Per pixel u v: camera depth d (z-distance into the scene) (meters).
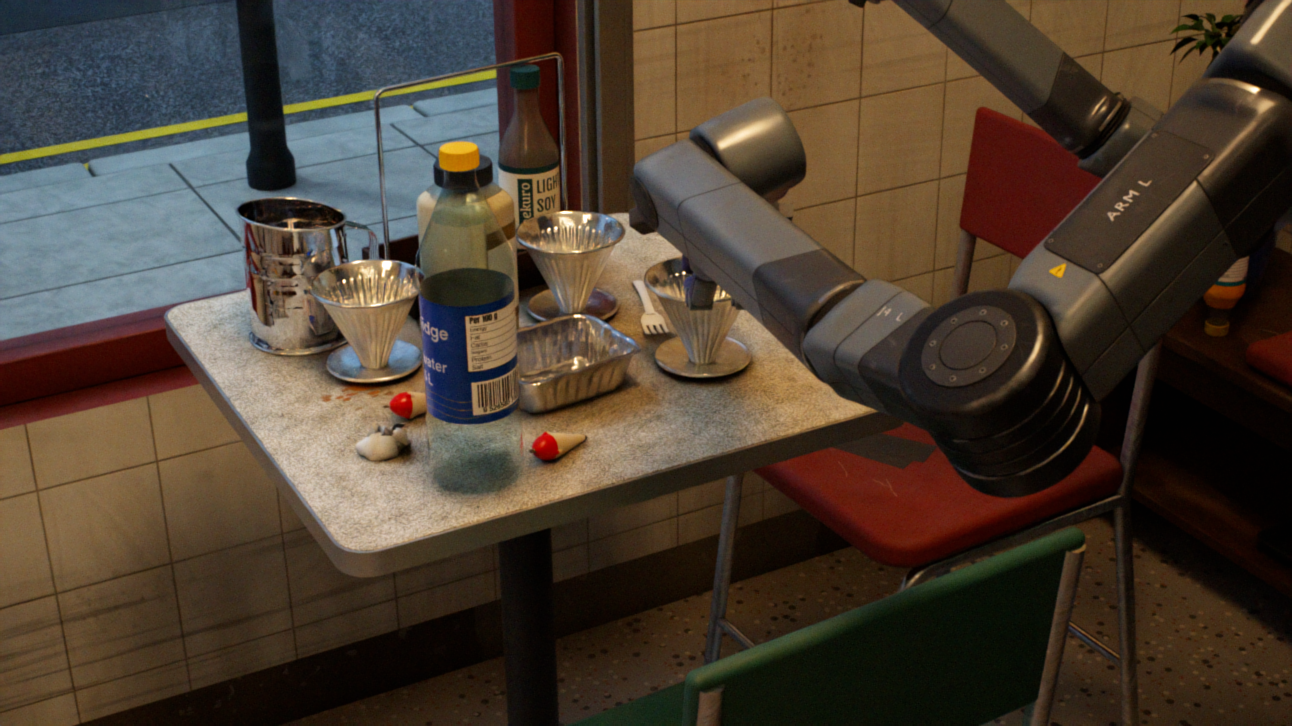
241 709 2.536
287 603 2.507
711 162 1.480
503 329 1.614
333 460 1.737
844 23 2.585
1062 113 1.804
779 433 1.774
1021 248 2.351
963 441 1.156
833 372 1.270
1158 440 3.025
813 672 1.331
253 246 1.903
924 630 1.380
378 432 1.740
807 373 1.891
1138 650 2.713
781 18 2.530
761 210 1.404
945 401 1.143
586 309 2.027
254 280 1.923
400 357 1.919
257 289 1.925
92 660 2.393
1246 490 2.873
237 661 2.503
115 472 2.307
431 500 1.668
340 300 1.903
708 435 1.773
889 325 1.234
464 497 1.672
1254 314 2.739
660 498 2.755
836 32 2.584
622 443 1.760
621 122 2.395
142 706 2.457
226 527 2.415
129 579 2.374
